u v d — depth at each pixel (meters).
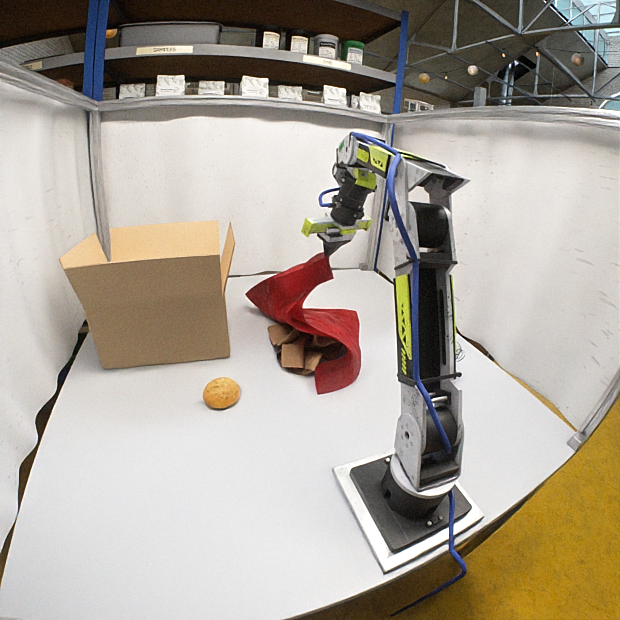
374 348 0.769
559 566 0.708
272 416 0.540
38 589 0.184
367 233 1.256
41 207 0.479
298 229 1.145
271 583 0.279
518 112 0.529
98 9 0.545
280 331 0.754
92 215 0.791
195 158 0.880
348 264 1.294
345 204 0.564
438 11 6.077
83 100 0.551
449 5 5.782
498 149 0.651
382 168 0.374
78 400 0.490
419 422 0.326
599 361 0.475
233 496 0.386
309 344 0.720
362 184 0.525
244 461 0.445
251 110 0.872
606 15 4.993
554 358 0.585
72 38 4.791
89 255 0.579
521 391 0.636
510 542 0.846
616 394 0.404
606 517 0.839
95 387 0.532
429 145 0.884
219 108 0.836
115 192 0.824
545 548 0.791
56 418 0.436
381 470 0.421
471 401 0.605
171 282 0.537
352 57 0.993
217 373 0.631
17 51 2.988
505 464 0.452
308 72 1.090
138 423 0.476
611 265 0.440
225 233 1.052
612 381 0.414
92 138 0.684
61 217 0.601
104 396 0.516
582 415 0.504
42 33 0.679
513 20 5.876
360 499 0.389
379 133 1.063
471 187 0.770
